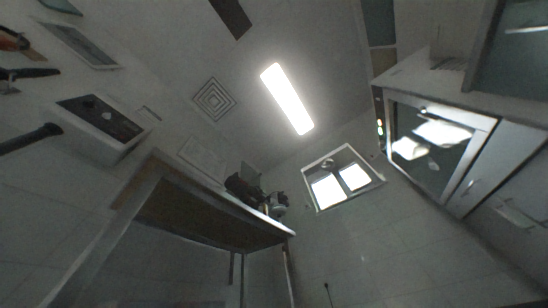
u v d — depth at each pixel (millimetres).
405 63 857
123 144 714
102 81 978
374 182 1514
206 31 1382
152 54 1445
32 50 672
